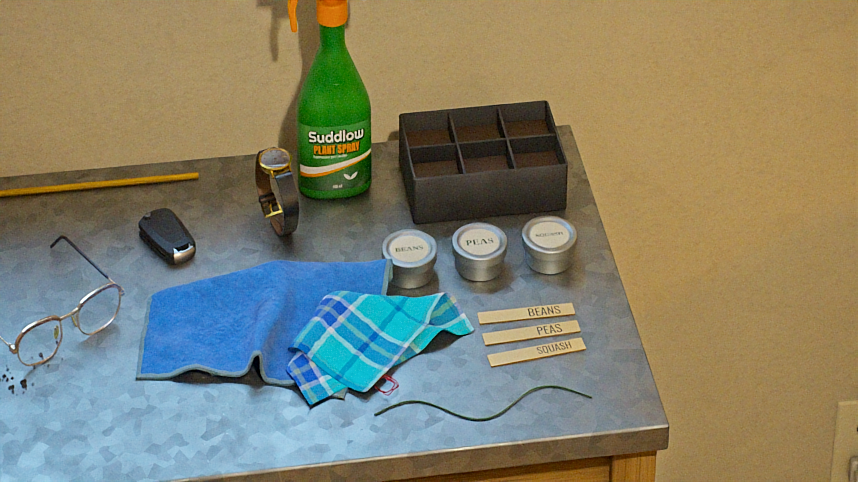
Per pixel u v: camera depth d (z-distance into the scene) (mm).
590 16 2515
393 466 2111
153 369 2197
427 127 2467
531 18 2505
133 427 2135
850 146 2644
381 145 2499
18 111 2454
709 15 2539
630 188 2620
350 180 2410
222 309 2262
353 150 2395
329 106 2371
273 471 2092
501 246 2311
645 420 2147
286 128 2515
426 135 2458
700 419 2780
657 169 2615
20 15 2407
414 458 2111
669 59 2555
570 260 2328
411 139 2452
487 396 2172
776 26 2559
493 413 2153
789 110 2609
